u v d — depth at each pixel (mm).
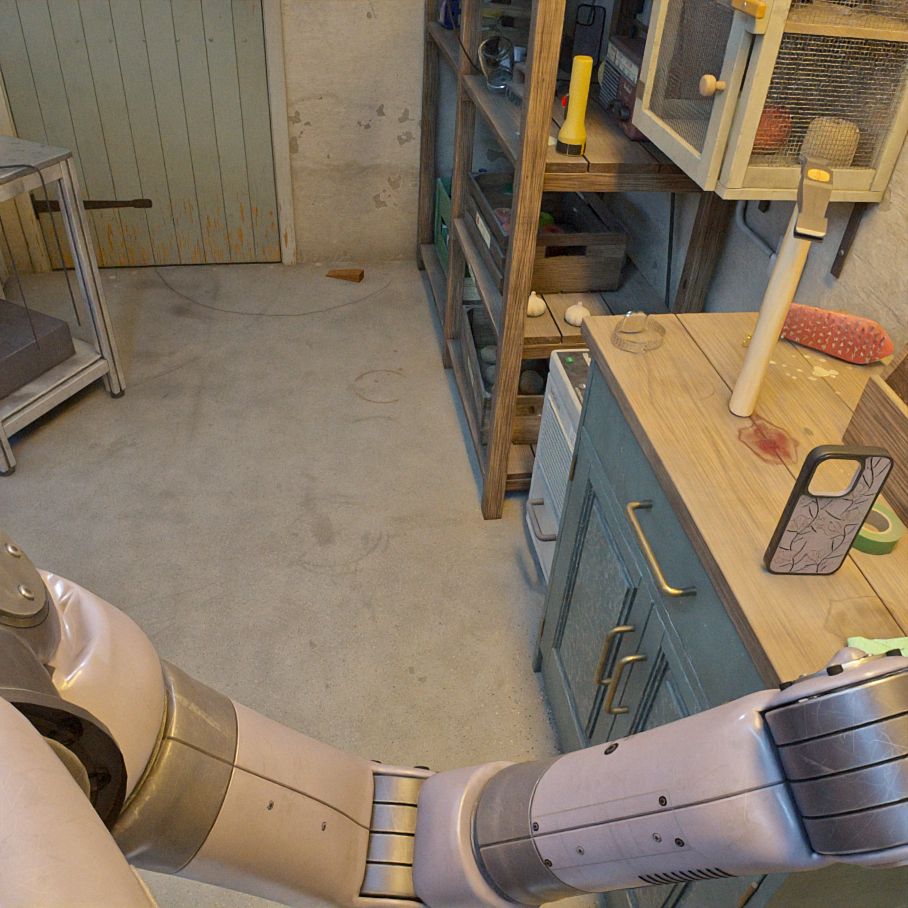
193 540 1839
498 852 396
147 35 2402
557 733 1508
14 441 2072
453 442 2188
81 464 2019
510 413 1754
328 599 1729
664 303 1905
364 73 2591
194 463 2050
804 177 769
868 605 727
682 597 890
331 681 1567
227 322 2611
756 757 311
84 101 2489
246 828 355
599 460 1145
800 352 1086
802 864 297
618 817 345
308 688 1551
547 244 1761
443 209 2688
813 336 1077
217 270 2896
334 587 1757
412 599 1745
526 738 1496
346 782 429
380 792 465
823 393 1006
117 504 1914
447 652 1640
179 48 2443
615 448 1076
